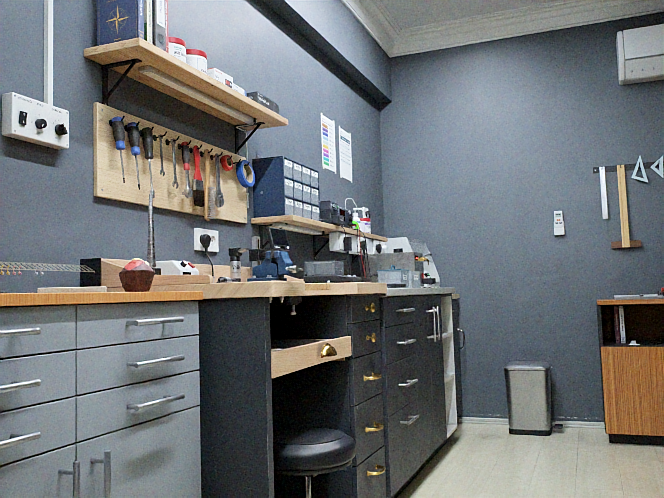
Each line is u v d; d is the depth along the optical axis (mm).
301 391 2289
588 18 4224
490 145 4425
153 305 1486
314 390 2272
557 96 4287
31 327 1158
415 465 2867
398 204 4635
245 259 2739
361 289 2257
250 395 1640
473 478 3063
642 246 4046
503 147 4393
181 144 2288
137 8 1879
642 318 3986
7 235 1617
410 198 4606
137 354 1424
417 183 4594
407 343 2698
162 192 2198
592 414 4089
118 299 1359
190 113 2415
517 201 4337
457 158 4502
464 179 4475
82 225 1861
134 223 2077
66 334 1235
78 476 1183
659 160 3998
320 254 3517
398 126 4672
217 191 2462
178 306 1577
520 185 4337
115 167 1984
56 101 1796
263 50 3016
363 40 4150
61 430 1209
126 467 1369
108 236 1960
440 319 3523
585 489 2843
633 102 4117
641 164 4054
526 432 3933
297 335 2308
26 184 1682
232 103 2410
